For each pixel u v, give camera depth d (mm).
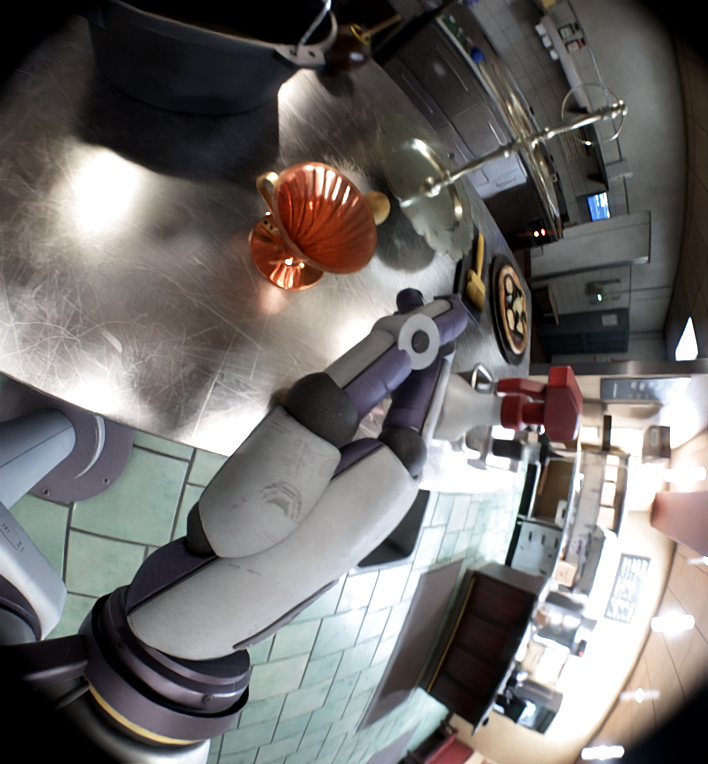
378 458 73
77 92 97
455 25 1003
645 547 2506
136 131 152
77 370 144
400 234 412
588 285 3400
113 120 133
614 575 2665
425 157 413
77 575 520
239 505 56
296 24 190
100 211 146
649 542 2493
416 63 1150
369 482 68
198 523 58
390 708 1699
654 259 2386
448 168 452
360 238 255
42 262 117
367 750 1438
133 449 764
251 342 251
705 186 1024
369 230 250
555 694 2039
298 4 167
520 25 960
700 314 1767
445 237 416
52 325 128
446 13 931
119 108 133
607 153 1641
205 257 217
